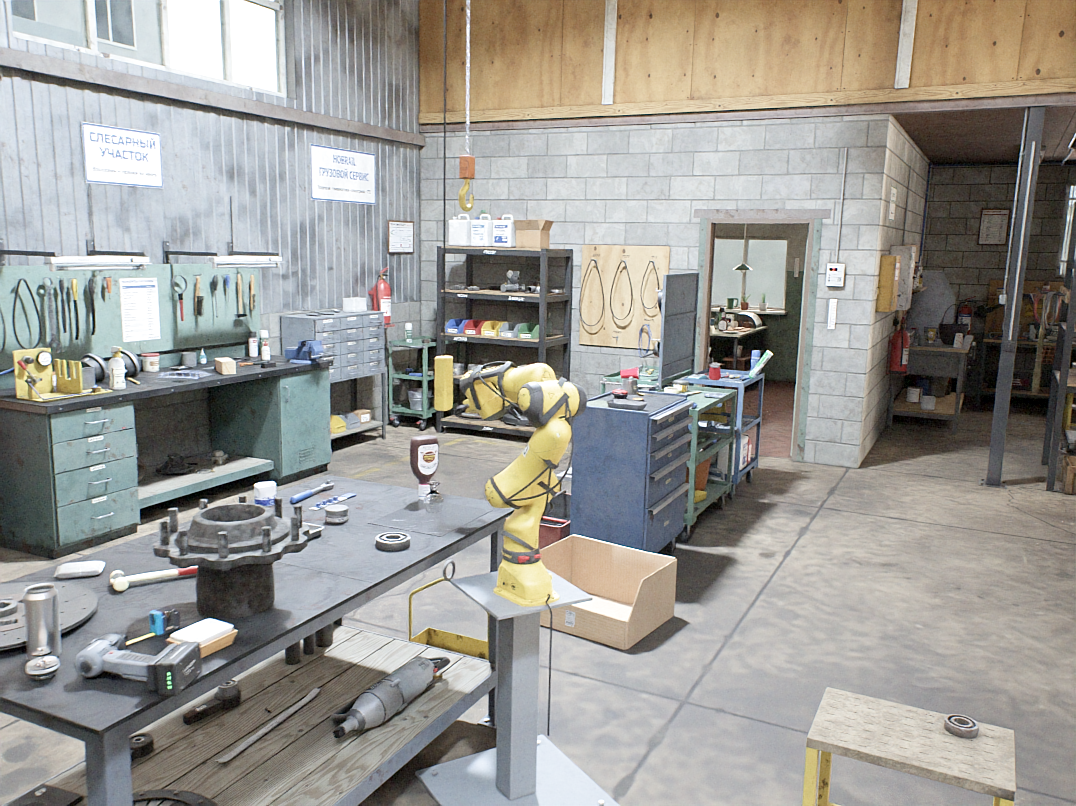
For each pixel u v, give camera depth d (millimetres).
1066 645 4373
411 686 3165
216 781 2735
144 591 2537
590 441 4920
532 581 2849
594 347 8618
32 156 5570
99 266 5507
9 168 5444
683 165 7990
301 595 2527
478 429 8594
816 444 7840
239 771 2787
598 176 8349
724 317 11612
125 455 5508
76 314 5815
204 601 2374
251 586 2377
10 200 5467
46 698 1954
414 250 9234
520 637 2942
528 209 8710
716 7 7659
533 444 2752
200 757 2858
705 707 3690
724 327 11620
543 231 8136
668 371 6757
